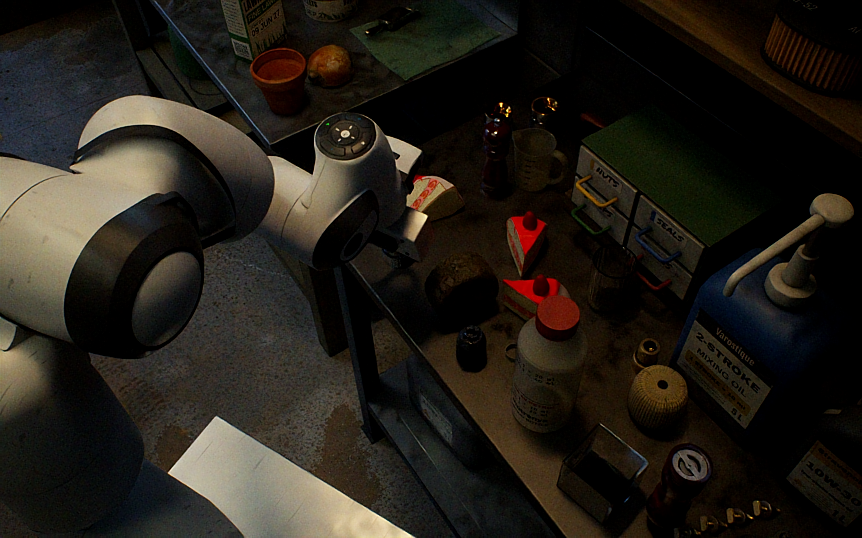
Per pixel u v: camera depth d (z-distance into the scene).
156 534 0.672
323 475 1.972
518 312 1.192
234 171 0.618
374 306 2.304
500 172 1.316
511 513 1.669
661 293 1.202
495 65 1.779
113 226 0.482
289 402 2.109
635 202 1.146
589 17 1.527
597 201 1.170
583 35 1.568
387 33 1.741
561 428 1.076
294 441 2.035
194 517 0.691
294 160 1.612
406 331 1.189
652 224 1.127
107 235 0.477
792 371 0.895
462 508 1.680
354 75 1.649
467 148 1.447
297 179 0.883
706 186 1.120
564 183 1.379
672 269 1.135
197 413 2.099
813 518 0.984
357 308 1.577
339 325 2.113
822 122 0.879
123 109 0.560
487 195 1.359
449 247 1.294
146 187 0.539
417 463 1.750
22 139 2.850
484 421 1.087
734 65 0.950
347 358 2.192
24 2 3.252
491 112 1.459
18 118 2.929
